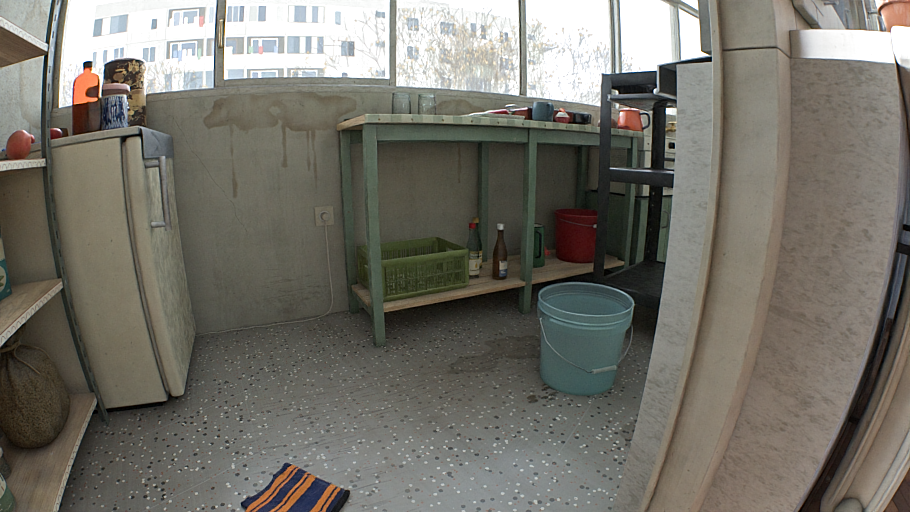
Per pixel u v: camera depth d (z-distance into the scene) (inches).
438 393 49.23
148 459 32.78
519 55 83.60
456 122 57.81
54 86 43.62
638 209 82.16
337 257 72.57
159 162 37.58
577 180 94.09
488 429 42.20
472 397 48.33
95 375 36.45
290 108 62.90
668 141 83.03
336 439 40.07
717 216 16.30
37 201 29.97
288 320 70.34
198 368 52.04
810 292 13.94
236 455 35.97
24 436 22.52
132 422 37.97
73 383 35.00
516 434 41.20
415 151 75.05
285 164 64.70
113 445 33.36
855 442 16.68
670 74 20.24
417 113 73.50
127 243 36.41
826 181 12.75
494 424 43.04
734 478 17.36
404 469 36.13
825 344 13.26
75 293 34.07
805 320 14.20
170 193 50.83
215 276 62.91
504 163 84.71
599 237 64.64
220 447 36.78
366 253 65.07
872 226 11.00
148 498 27.76
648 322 68.20
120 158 34.34
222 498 30.01
